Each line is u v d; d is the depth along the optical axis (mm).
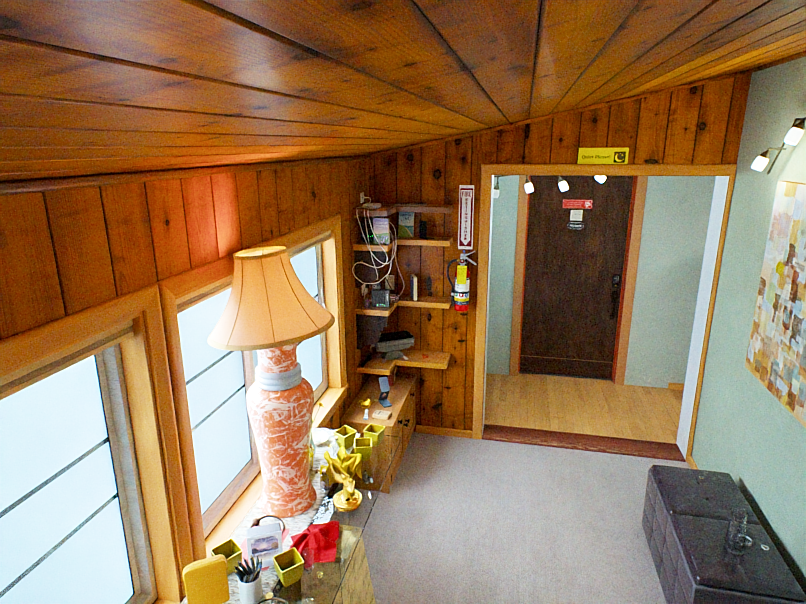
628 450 4128
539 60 1031
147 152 1191
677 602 2589
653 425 4513
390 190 3932
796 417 2476
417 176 3864
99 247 1463
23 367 1287
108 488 1743
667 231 4817
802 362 2447
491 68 1006
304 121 1207
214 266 1983
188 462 1892
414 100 1246
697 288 4893
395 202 3949
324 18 489
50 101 587
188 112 816
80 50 456
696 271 4856
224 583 1831
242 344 1950
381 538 3237
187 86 643
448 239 3836
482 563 3044
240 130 1141
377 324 3796
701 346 3784
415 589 2870
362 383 4081
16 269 1230
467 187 3808
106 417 1712
